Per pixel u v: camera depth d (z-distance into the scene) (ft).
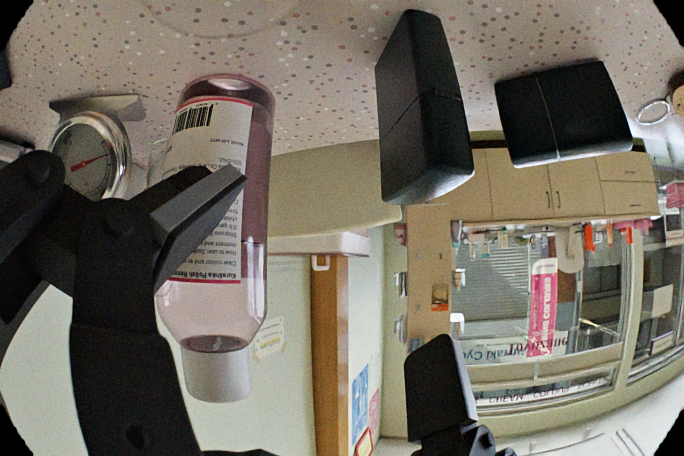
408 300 4.320
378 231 7.249
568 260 5.441
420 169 0.209
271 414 2.454
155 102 0.347
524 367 6.082
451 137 0.196
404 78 0.231
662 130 0.261
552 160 0.277
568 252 5.452
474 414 0.210
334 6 0.216
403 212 7.746
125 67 0.244
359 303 5.470
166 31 0.210
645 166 3.901
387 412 7.135
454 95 0.200
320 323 3.441
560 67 0.247
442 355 0.287
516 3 0.172
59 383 0.675
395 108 0.256
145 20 0.181
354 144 0.712
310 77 0.342
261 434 2.230
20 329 0.532
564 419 5.102
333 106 0.421
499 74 0.301
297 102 0.406
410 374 0.304
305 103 0.410
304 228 0.939
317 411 3.304
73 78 0.215
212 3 0.189
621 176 4.258
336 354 3.323
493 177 5.503
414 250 4.382
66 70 0.191
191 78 0.309
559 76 0.242
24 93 0.167
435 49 0.207
